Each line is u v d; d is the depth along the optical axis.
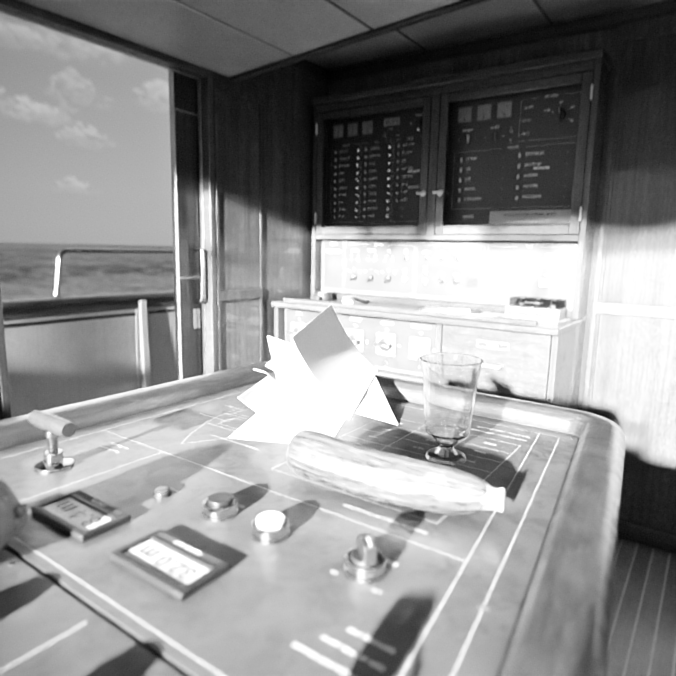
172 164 2.161
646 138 2.006
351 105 2.518
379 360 2.325
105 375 2.913
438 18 2.105
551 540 0.402
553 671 0.272
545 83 2.029
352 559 0.388
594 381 2.212
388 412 0.741
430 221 2.361
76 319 2.745
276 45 1.924
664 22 1.928
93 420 0.702
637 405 2.132
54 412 0.672
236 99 2.276
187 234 2.231
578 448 0.601
